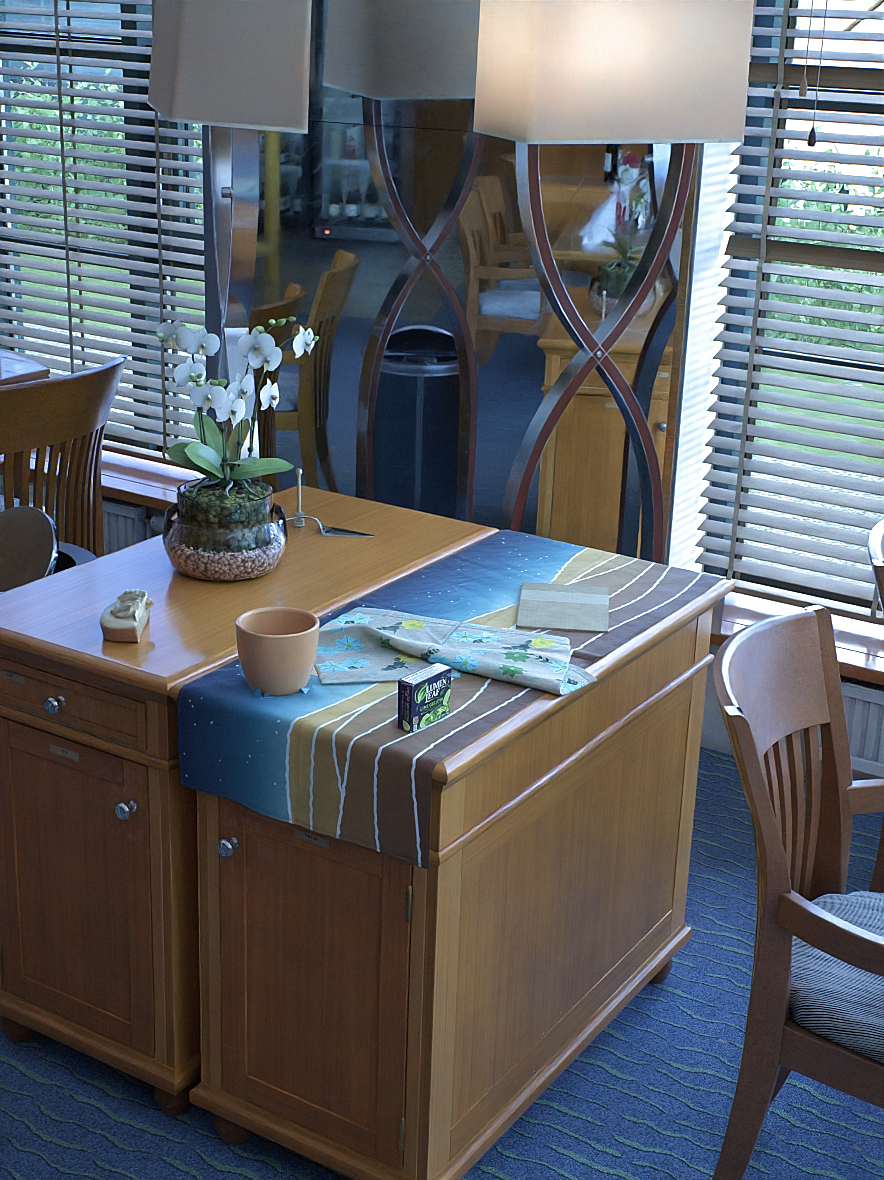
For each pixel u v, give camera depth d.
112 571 2.899
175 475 5.078
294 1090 2.584
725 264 3.978
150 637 2.619
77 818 2.687
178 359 4.987
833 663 2.546
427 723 2.337
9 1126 2.750
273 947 2.524
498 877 2.474
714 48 3.282
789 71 3.786
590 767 2.670
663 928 3.106
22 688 2.673
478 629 2.683
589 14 3.163
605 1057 2.975
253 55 3.262
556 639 2.648
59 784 2.688
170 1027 2.698
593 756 2.671
